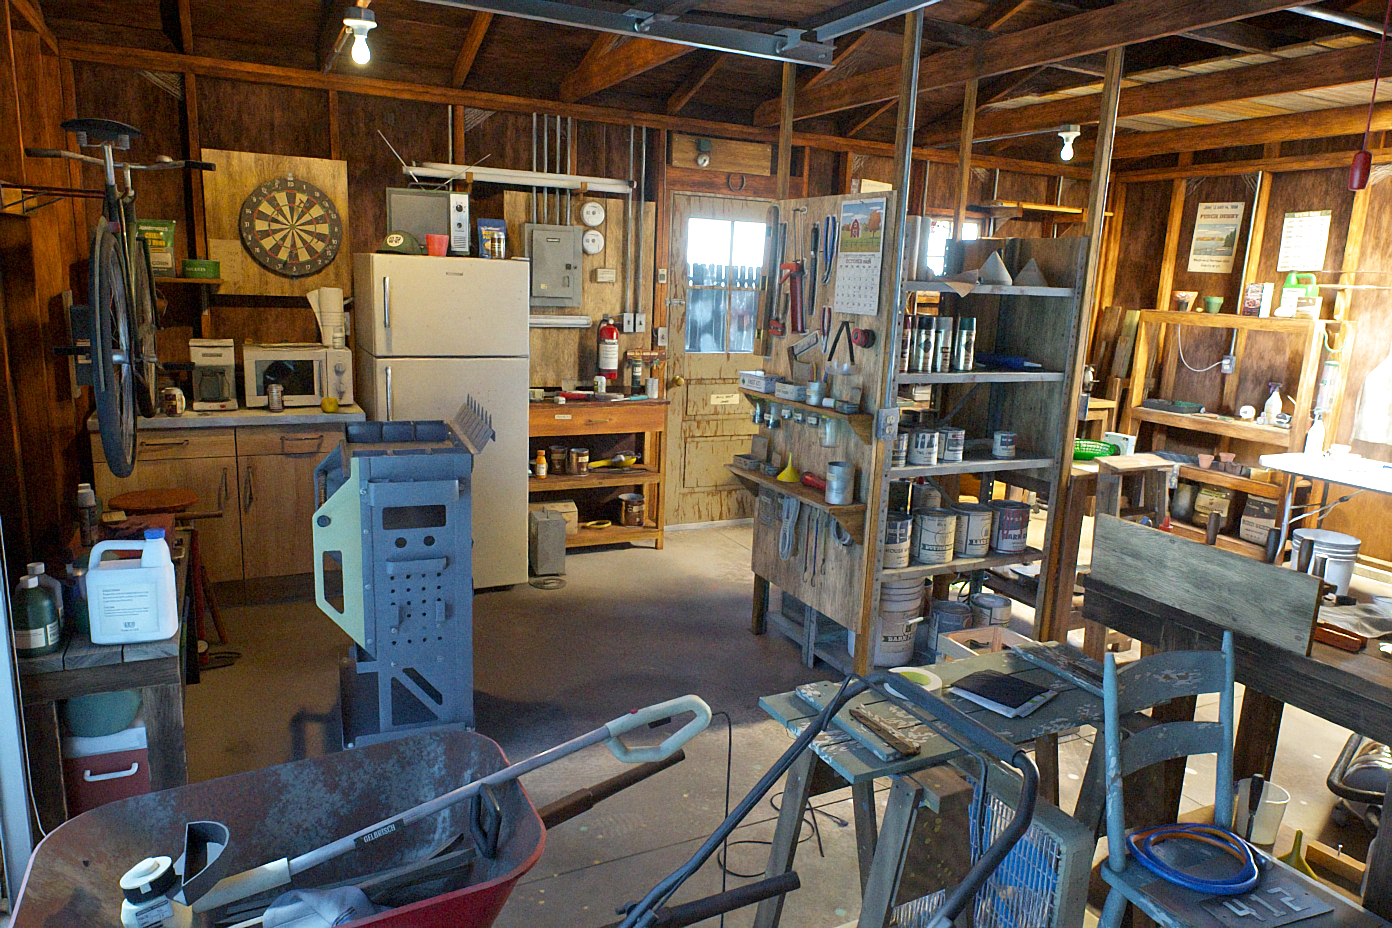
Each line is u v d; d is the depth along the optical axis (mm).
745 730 3330
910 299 6310
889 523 3519
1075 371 3710
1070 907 1875
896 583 3592
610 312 5325
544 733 3246
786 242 3758
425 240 4345
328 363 4343
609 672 3758
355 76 4517
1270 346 6044
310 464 4238
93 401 4300
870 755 1832
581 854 2586
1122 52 3508
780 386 3647
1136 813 2081
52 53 3910
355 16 3271
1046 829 1880
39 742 2344
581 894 2421
